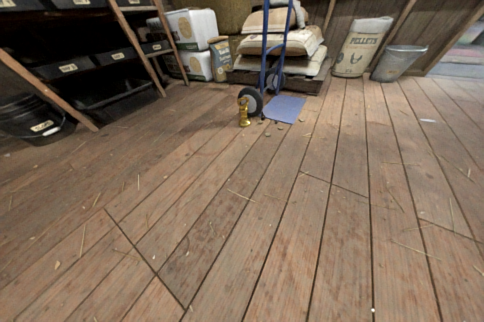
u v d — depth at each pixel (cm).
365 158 57.3
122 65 125.8
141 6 88.8
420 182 47.7
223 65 129.0
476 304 27.7
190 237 42.3
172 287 34.5
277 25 89.2
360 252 35.9
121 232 45.1
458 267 31.9
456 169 49.9
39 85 67.2
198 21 109.6
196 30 111.0
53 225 48.8
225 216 45.8
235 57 146.9
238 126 82.3
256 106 78.4
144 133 85.9
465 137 60.7
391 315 28.0
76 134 93.1
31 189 61.8
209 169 60.7
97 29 104.8
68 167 70.0
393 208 42.4
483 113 71.8
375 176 51.0
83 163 71.2
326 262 35.2
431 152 56.4
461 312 27.2
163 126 89.8
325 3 116.6
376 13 106.0
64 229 47.4
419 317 27.4
